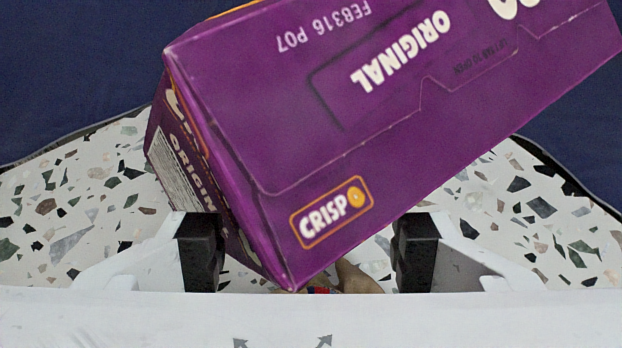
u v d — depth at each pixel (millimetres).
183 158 136
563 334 62
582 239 487
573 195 529
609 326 63
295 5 98
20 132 553
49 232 503
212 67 90
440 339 62
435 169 110
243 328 64
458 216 512
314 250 97
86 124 614
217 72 91
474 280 96
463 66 115
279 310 68
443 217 115
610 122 469
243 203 93
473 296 72
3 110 519
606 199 513
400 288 111
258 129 93
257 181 92
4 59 484
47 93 548
